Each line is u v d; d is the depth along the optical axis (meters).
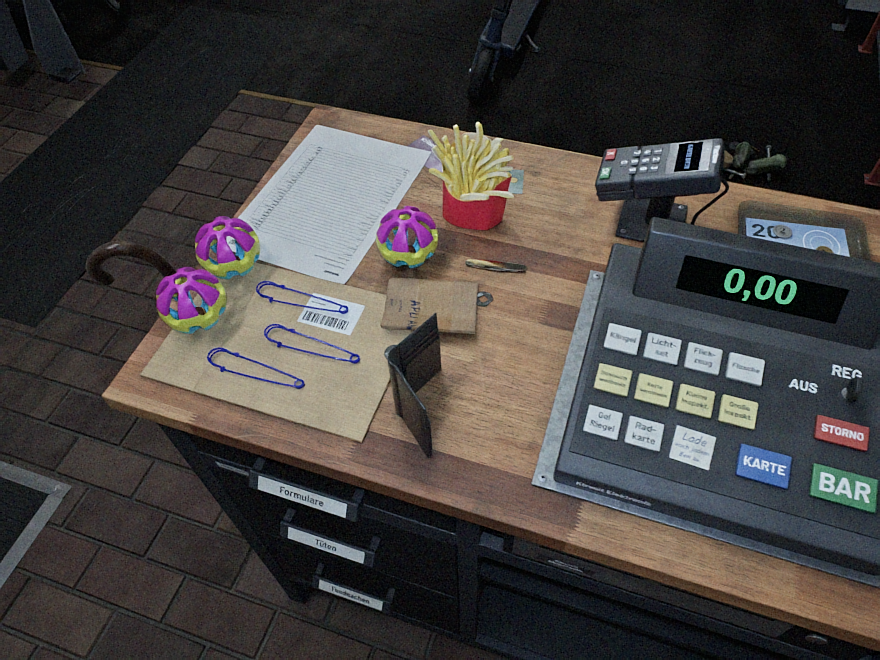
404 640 1.527
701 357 0.735
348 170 1.055
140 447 1.838
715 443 0.702
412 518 0.876
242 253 0.939
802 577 0.669
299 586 1.516
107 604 1.599
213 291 0.826
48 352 2.038
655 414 0.720
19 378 1.985
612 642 1.308
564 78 2.814
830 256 0.721
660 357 0.740
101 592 1.609
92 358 2.021
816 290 0.722
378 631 1.540
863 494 0.662
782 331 0.746
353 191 1.026
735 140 2.544
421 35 3.043
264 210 1.006
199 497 1.747
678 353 0.740
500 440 0.768
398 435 0.776
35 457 1.829
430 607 1.220
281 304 0.892
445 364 0.833
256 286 0.897
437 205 1.003
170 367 0.836
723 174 2.432
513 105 2.713
